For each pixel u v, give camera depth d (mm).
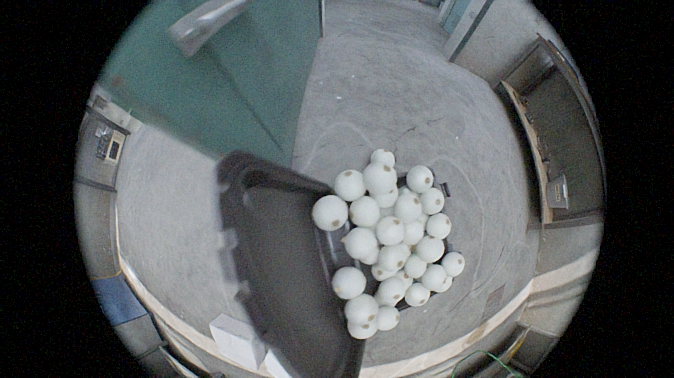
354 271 323
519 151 636
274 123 329
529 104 528
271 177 173
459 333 405
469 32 400
